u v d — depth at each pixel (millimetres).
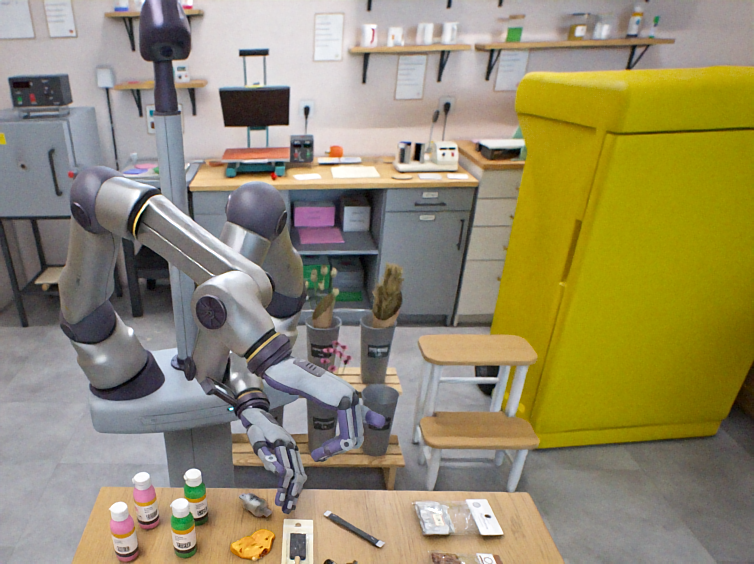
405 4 3135
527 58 3237
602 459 2358
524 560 888
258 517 979
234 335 740
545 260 2231
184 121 3498
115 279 3840
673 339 2188
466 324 3421
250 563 896
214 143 3556
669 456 2363
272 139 3528
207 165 3439
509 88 3319
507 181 2945
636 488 2210
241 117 3159
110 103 3464
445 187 2976
